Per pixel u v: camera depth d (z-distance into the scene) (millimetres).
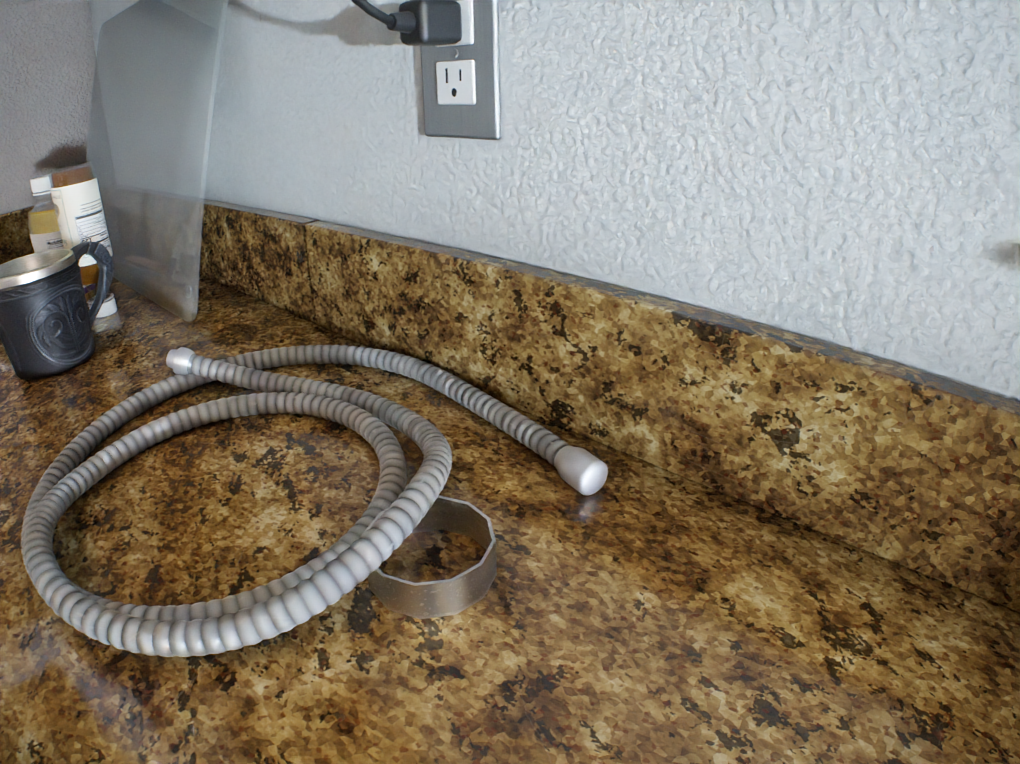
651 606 274
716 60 275
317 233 527
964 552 253
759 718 216
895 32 216
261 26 513
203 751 206
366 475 372
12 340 477
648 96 308
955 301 241
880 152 241
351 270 511
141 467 378
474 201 420
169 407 450
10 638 244
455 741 216
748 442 320
